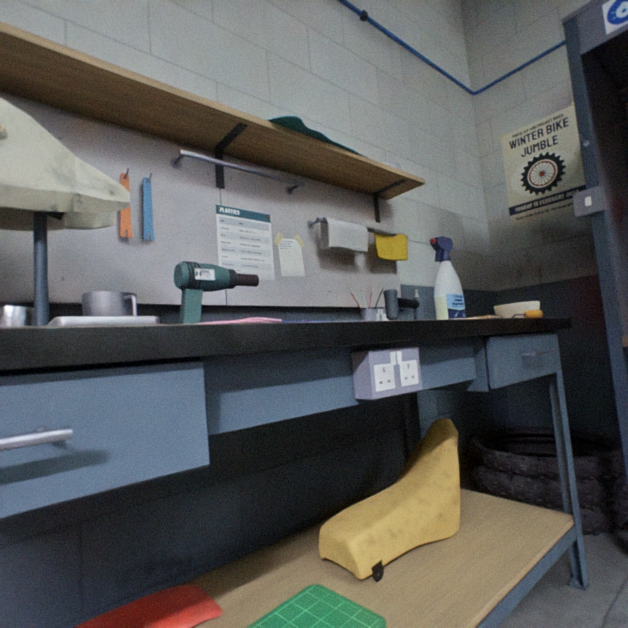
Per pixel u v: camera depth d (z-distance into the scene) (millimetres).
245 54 1450
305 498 1393
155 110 1064
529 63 2311
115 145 1080
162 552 1067
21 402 368
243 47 1448
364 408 1635
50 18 1042
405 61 2154
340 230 1495
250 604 945
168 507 1091
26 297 910
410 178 1650
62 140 996
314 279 1494
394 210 1927
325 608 906
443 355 911
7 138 625
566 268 2205
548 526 1214
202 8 1352
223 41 1393
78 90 962
